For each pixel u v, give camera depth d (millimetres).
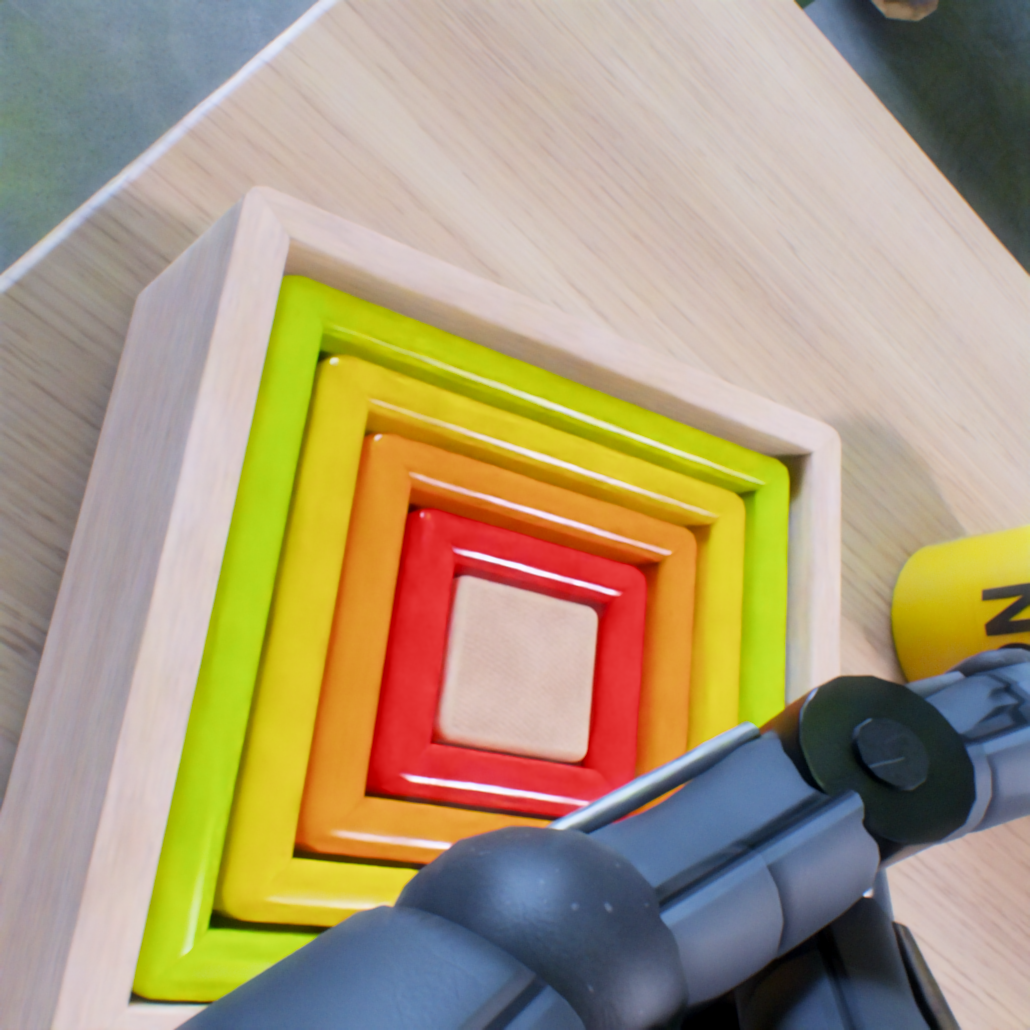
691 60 421
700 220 401
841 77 478
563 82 377
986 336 496
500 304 256
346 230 236
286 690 210
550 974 63
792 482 312
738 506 294
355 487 235
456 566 249
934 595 395
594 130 380
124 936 179
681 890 70
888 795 80
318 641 216
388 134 329
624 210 379
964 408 471
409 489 240
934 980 87
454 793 230
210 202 289
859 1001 76
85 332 262
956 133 2085
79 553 240
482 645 244
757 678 281
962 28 2201
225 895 197
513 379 258
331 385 232
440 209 333
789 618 298
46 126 1069
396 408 240
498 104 357
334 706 218
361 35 332
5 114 1048
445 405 247
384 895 212
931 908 384
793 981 78
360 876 210
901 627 402
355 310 237
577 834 73
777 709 281
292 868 203
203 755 197
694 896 70
